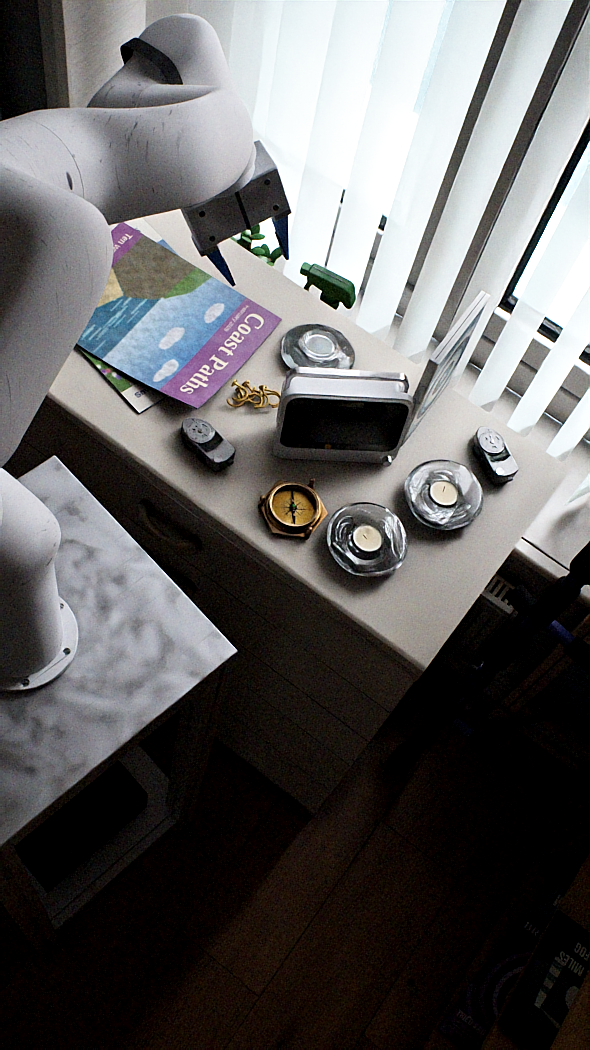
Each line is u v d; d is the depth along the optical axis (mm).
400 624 1286
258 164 997
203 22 880
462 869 2080
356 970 1967
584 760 2178
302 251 1796
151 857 2006
